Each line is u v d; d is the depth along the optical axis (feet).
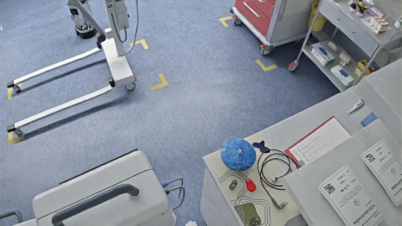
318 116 3.469
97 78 7.574
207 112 7.021
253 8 7.746
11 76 7.554
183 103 7.159
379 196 1.402
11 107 6.843
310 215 1.343
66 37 8.681
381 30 4.929
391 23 5.309
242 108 7.144
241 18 8.522
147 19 9.311
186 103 7.163
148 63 7.983
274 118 6.999
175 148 6.378
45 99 7.060
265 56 8.389
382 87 0.720
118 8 5.847
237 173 2.954
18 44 8.488
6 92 7.162
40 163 5.919
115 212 1.426
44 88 7.296
